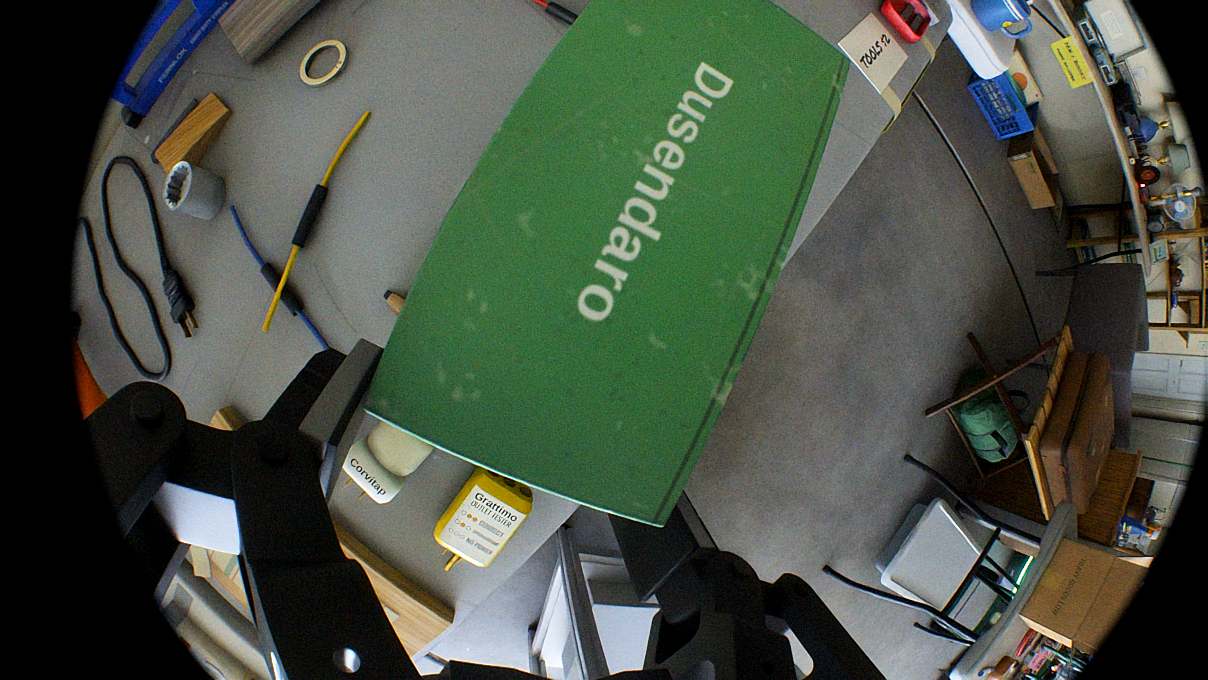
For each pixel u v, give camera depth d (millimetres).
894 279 1294
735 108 82
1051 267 1759
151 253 171
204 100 174
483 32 251
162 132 166
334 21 216
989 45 450
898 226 1304
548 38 264
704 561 78
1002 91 1357
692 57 79
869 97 347
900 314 1303
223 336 198
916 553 1181
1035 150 1611
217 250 196
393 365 64
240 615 195
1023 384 1629
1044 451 851
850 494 1251
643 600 79
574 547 881
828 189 328
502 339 69
